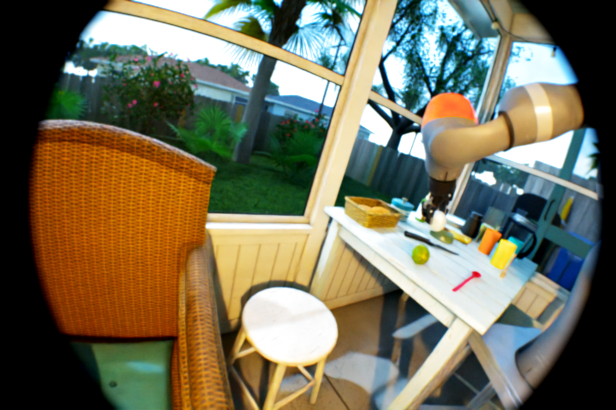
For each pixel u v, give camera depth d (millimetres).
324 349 653
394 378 1077
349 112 942
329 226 1144
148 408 405
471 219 1224
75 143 438
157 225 587
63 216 459
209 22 597
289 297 830
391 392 993
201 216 642
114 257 547
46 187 423
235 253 945
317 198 1062
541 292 1218
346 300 1537
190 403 301
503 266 879
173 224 608
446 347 582
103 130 464
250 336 627
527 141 418
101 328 564
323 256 1068
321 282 1092
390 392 992
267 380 919
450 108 468
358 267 1451
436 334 1472
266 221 985
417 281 649
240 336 758
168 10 525
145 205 560
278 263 1091
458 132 439
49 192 430
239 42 666
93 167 474
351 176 7196
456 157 468
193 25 578
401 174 5736
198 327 391
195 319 405
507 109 404
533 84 387
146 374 480
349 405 893
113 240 537
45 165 411
